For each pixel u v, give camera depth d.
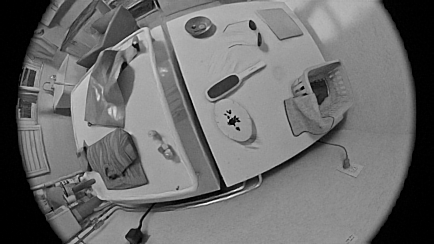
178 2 1.231
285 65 0.400
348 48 0.272
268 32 0.406
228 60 0.401
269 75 0.399
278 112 0.394
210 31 0.406
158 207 0.488
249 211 0.338
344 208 0.120
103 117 0.300
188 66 0.401
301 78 0.315
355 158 0.237
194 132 0.393
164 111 0.312
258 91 0.397
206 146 0.480
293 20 0.397
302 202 0.257
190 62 0.401
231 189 0.536
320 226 0.131
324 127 0.267
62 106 0.655
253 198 0.405
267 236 0.198
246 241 0.207
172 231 0.307
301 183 0.347
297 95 0.364
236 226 0.284
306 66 0.400
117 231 0.254
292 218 0.219
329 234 0.087
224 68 0.400
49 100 0.455
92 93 0.305
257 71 0.399
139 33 0.331
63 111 0.742
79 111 0.321
